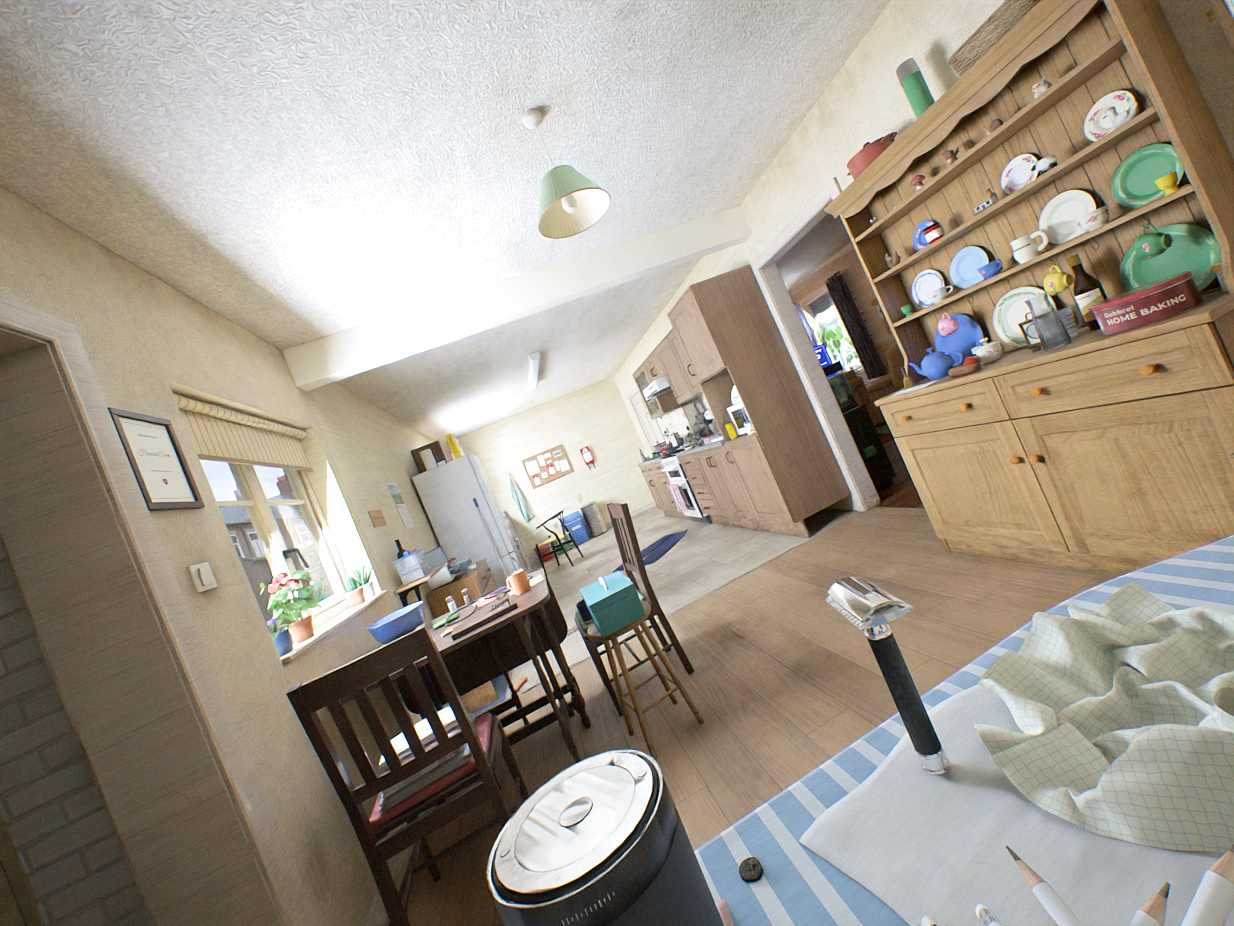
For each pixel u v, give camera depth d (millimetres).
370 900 1559
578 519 8099
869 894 257
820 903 263
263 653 1561
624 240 3329
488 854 1703
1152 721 280
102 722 1167
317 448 2799
